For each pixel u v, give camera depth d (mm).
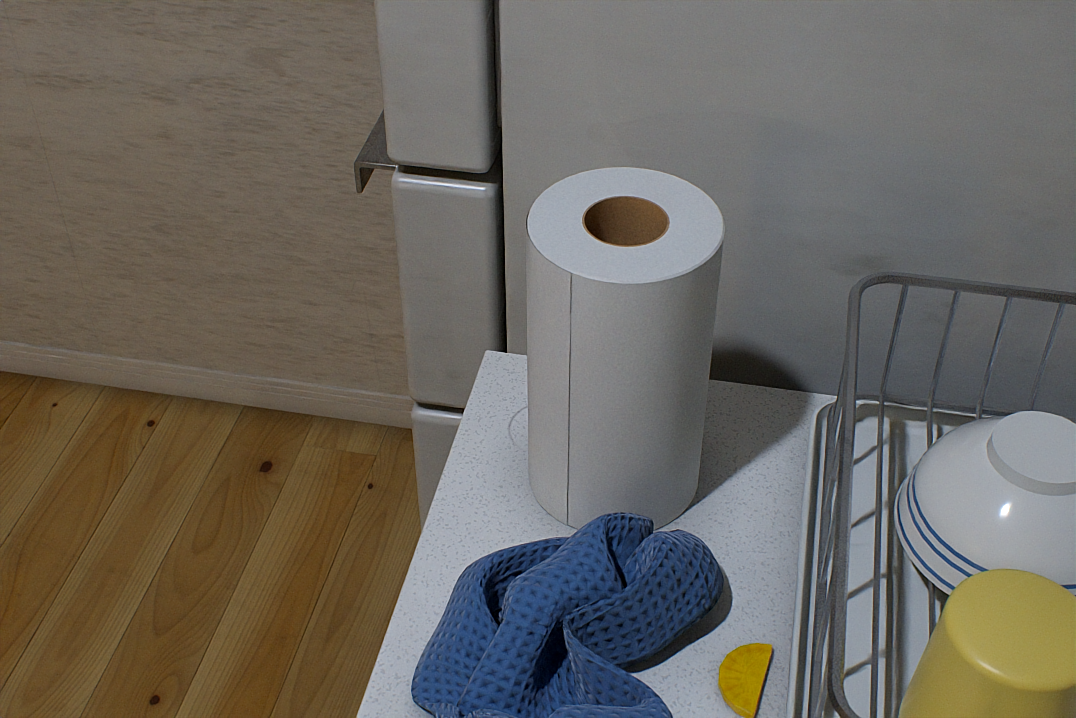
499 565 651
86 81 1710
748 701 626
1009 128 715
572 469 684
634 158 772
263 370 1979
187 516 1862
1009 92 702
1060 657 520
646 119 755
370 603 1750
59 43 1681
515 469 744
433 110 778
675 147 762
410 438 1973
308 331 1911
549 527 712
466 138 786
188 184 1784
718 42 716
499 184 821
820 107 729
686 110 746
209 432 1984
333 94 1649
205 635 1714
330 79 1636
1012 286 679
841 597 535
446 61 756
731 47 717
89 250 1895
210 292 1901
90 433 1983
